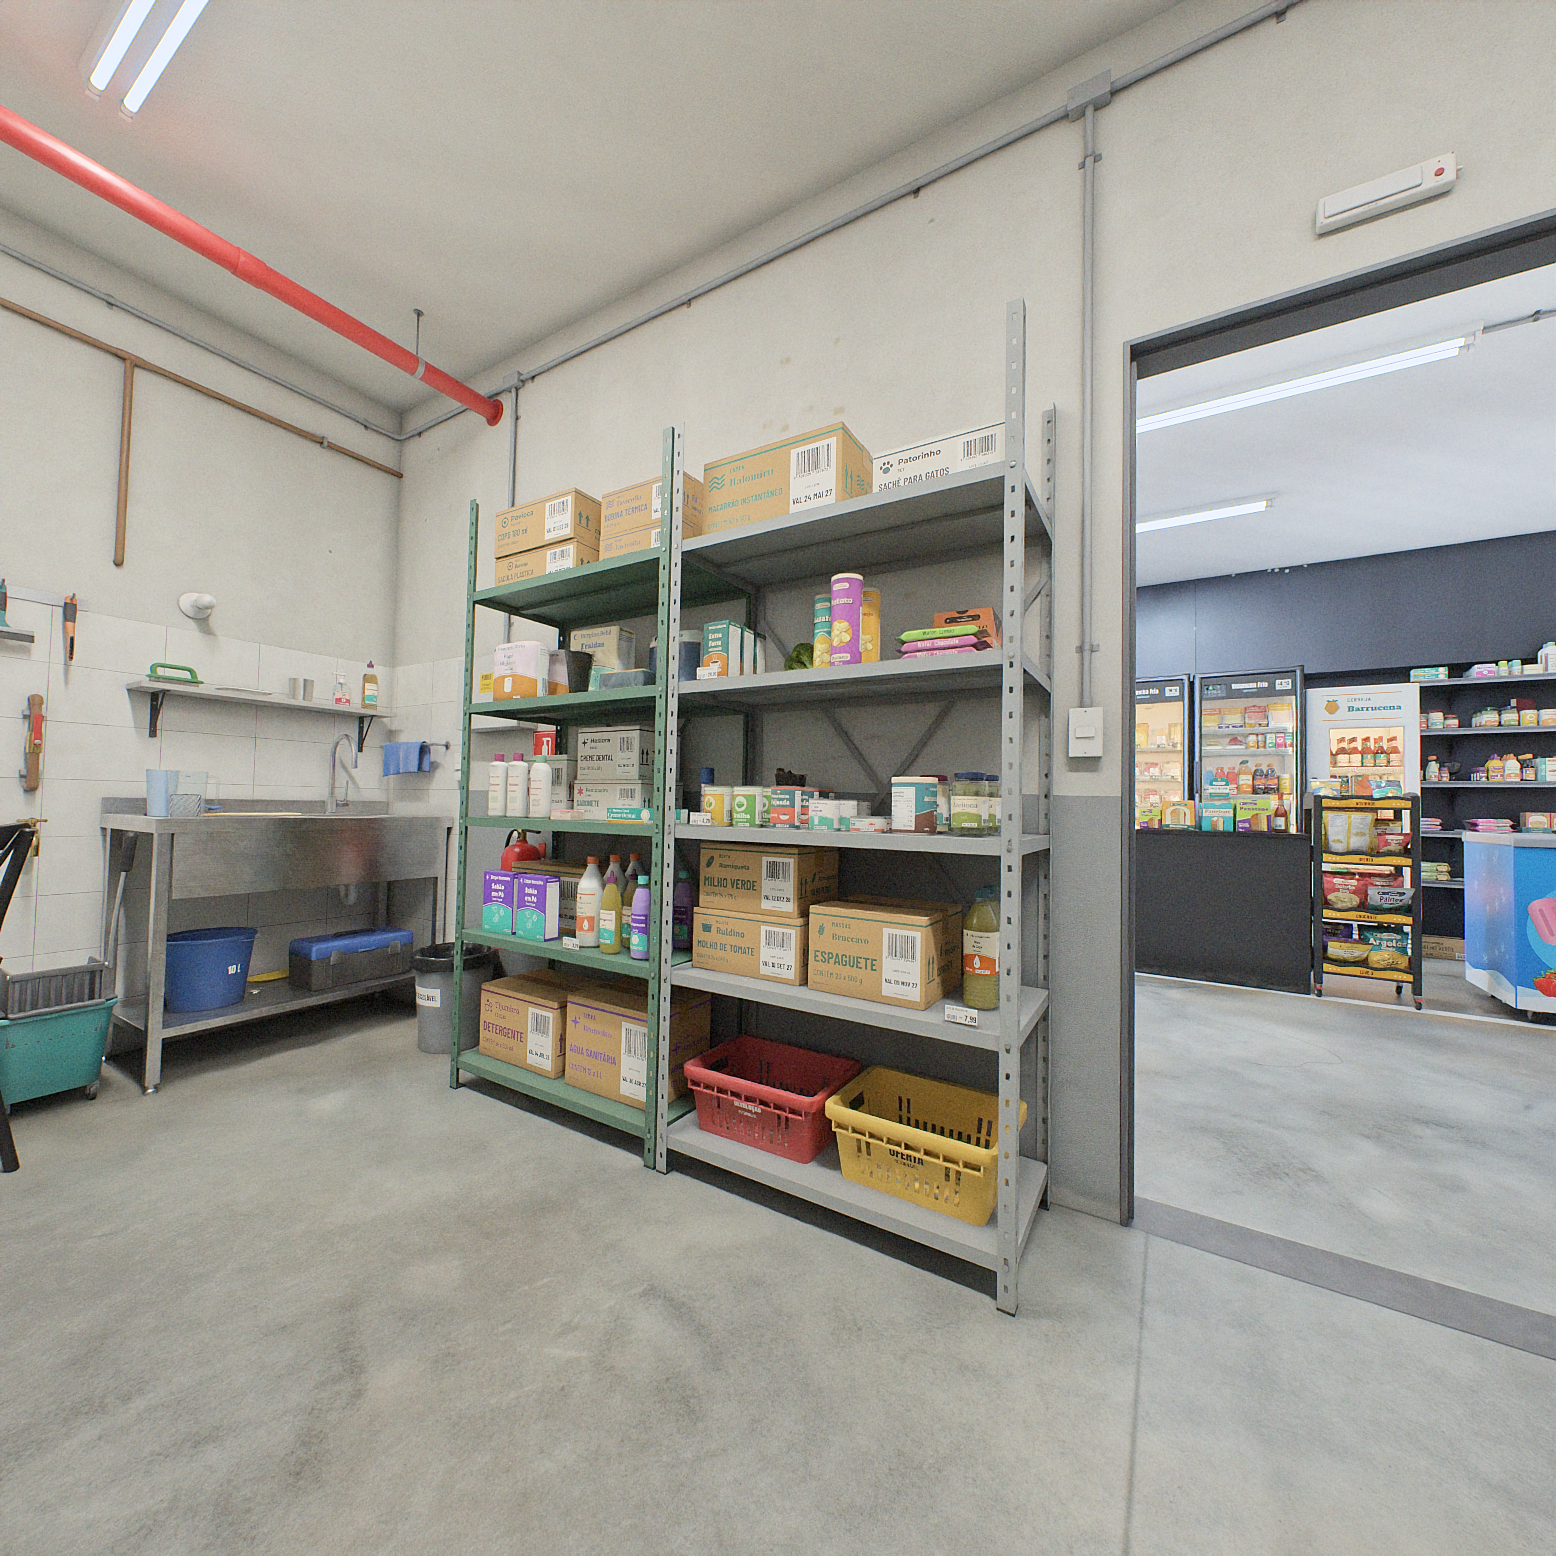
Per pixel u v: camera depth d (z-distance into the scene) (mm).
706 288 2253
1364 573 4816
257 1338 1157
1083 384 1615
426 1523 867
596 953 1896
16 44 1687
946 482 1372
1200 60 1527
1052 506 1625
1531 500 3935
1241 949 3650
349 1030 2687
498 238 2242
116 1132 1846
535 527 2151
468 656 2212
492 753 2804
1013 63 1685
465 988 2485
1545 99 1231
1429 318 2517
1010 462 1302
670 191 2057
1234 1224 1532
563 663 2245
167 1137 1825
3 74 1759
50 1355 1114
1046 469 1665
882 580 1895
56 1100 2029
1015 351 1305
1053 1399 1069
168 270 2408
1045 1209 1573
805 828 1679
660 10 1587
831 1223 1507
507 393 2842
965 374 1790
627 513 2027
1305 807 3733
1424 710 4840
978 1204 1346
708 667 1703
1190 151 1530
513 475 2779
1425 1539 872
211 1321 1192
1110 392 1600
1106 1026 1554
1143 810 3940
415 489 3192
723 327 2234
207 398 2621
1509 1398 1087
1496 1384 1114
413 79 1751
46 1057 1936
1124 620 1562
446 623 3016
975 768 1736
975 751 1738
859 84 1741
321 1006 2973
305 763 2918
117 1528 854
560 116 1838
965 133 1815
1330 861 3460
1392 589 4733
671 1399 1055
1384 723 4443
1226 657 5236
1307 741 4654
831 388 2006
